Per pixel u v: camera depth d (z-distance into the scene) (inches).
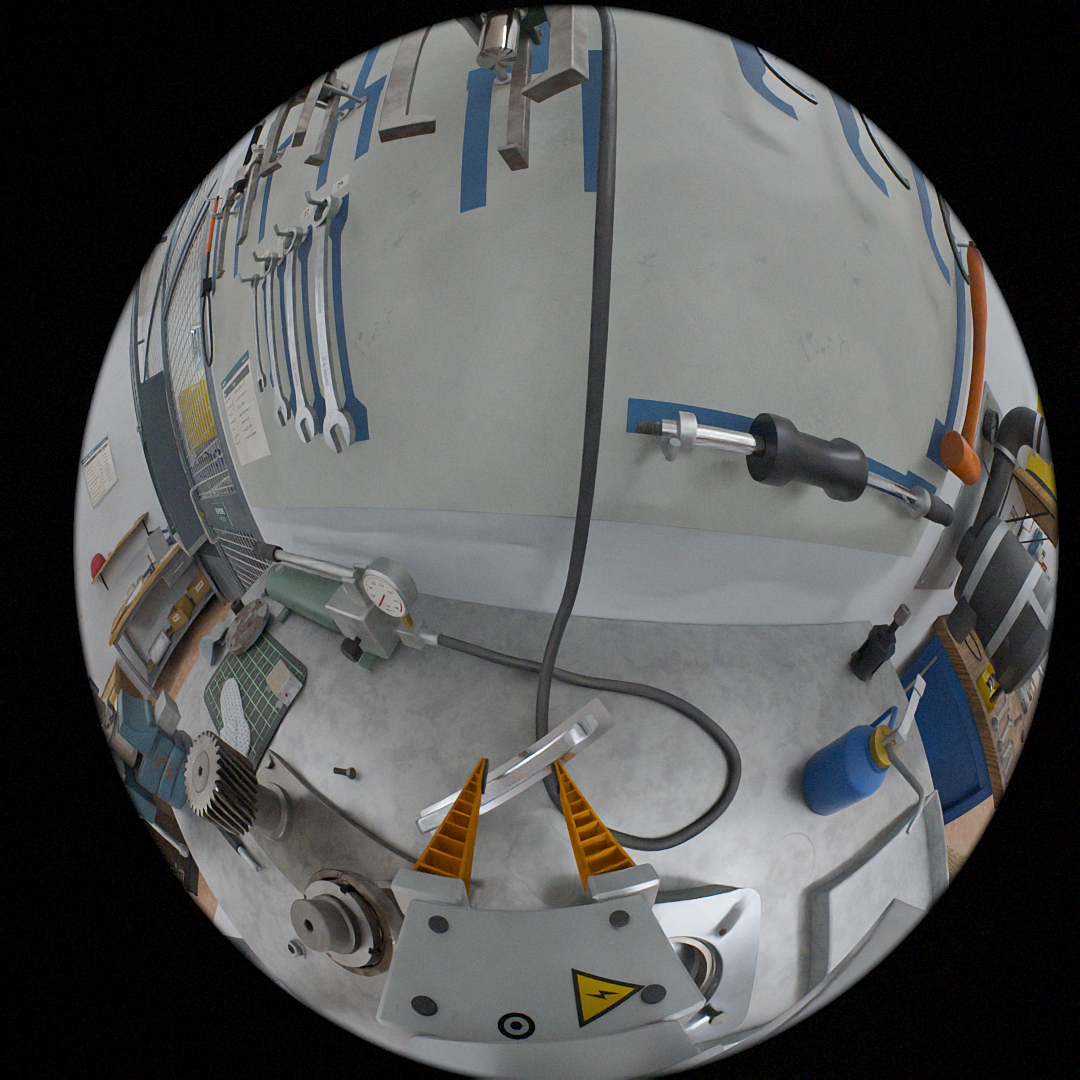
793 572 12.12
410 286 6.77
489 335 7.86
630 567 13.53
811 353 6.02
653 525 12.06
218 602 51.48
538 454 10.14
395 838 6.19
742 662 12.58
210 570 43.99
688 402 8.23
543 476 10.62
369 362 8.48
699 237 5.00
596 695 11.97
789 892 3.31
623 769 9.25
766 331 6.19
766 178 2.68
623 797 8.34
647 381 8.12
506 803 8.17
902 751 5.08
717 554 12.34
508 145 2.50
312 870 3.19
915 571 9.80
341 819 5.56
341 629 11.96
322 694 10.43
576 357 8.03
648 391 8.30
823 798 5.37
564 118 2.67
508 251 6.12
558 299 7.00
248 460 12.16
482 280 6.74
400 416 9.81
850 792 4.26
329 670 11.66
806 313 5.29
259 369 7.31
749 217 3.99
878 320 3.93
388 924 2.06
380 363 8.52
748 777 8.02
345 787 7.19
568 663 13.34
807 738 8.49
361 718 10.01
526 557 14.13
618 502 10.76
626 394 8.48
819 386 6.55
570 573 10.08
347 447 10.87
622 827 7.40
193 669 7.25
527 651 13.88
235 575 31.39
